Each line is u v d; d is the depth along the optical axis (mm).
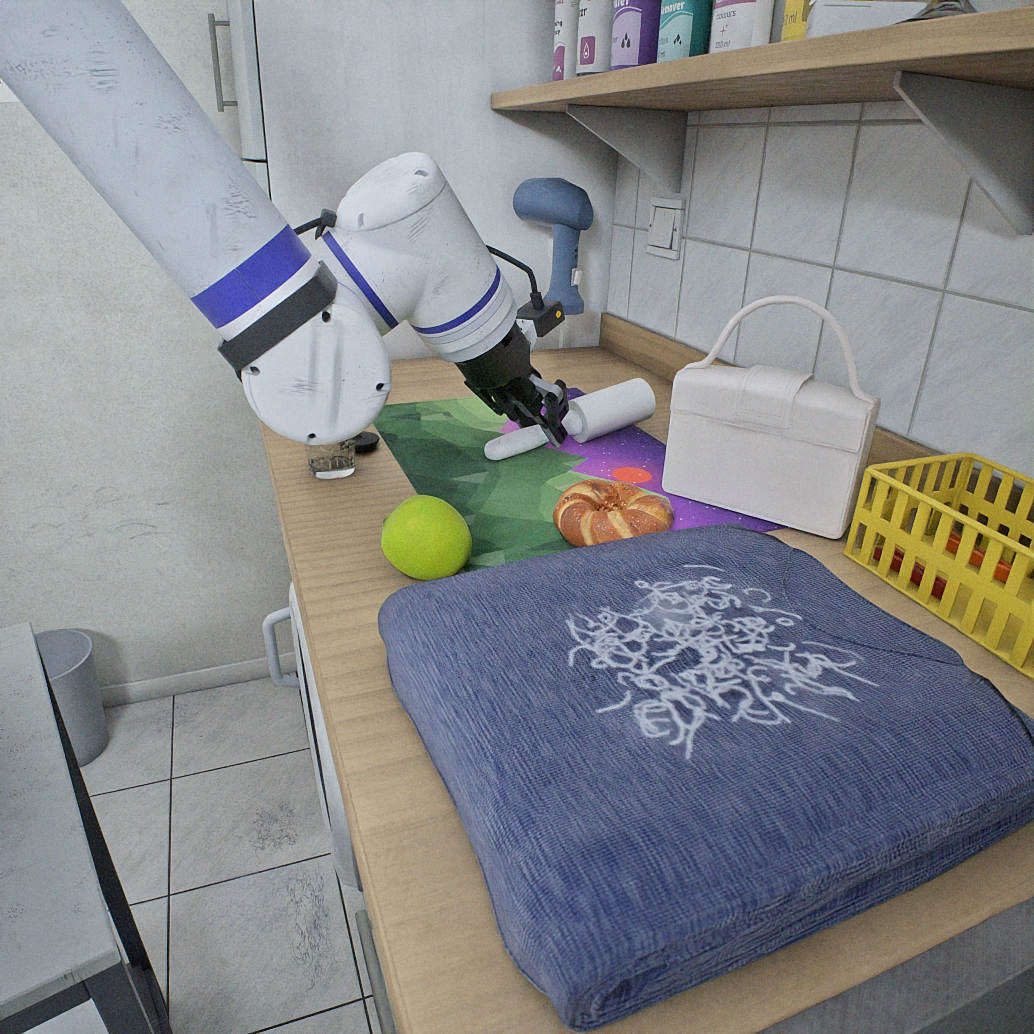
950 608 547
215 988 1150
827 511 660
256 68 969
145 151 423
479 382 742
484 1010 292
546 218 1102
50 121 415
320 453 751
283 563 1758
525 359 740
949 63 440
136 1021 498
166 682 1766
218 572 1708
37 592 1573
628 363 1226
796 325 877
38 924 476
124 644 1698
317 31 973
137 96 413
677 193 1061
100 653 1685
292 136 1018
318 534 659
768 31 705
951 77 502
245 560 1720
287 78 985
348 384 493
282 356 473
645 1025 287
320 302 467
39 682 701
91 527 1558
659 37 820
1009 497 640
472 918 329
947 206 666
